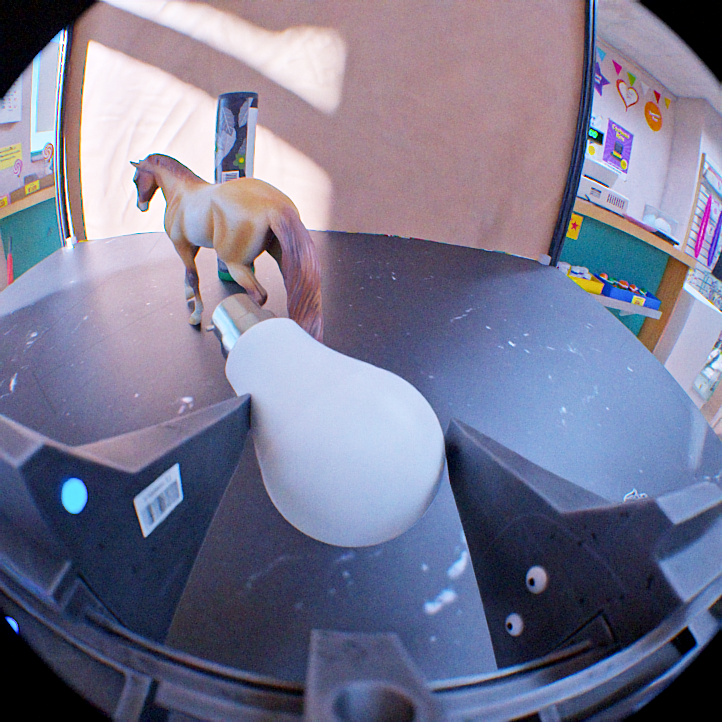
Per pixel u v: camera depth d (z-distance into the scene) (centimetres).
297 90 39.9
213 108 39.9
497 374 25.4
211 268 37.2
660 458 18.2
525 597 5.1
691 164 172.3
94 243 47.2
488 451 7.7
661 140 192.7
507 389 23.9
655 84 149.8
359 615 10.6
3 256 70.4
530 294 41.6
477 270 46.2
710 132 133.2
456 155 47.6
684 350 104.9
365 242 50.6
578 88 36.7
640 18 73.9
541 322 34.7
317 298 17.9
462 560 13.0
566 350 30.1
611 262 96.8
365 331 28.4
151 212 49.4
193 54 31.9
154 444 5.4
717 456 17.6
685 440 19.8
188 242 22.0
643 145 202.8
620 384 26.2
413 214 54.4
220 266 33.4
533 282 46.3
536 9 26.7
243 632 9.1
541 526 5.3
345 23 32.3
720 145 137.6
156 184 21.1
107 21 20.4
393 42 34.9
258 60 35.7
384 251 47.7
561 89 37.8
